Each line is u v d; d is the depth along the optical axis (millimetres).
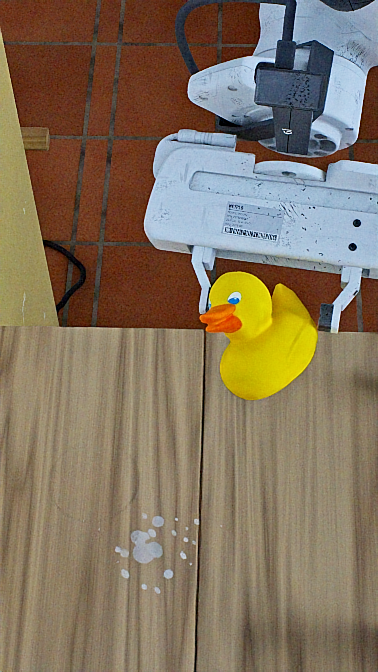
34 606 928
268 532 958
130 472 989
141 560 947
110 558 948
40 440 1007
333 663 899
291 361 822
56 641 912
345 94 853
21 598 932
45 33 2447
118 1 2494
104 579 939
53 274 2113
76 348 1057
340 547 950
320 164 2241
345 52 856
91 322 2058
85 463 995
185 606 926
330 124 860
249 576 938
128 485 983
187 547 952
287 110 799
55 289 2096
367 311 2058
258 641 910
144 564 945
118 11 2478
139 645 910
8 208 1239
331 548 950
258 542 953
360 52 863
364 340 1056
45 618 923
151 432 1009
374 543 951
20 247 1316
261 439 1004
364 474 984
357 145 2266
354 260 842
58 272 2116
